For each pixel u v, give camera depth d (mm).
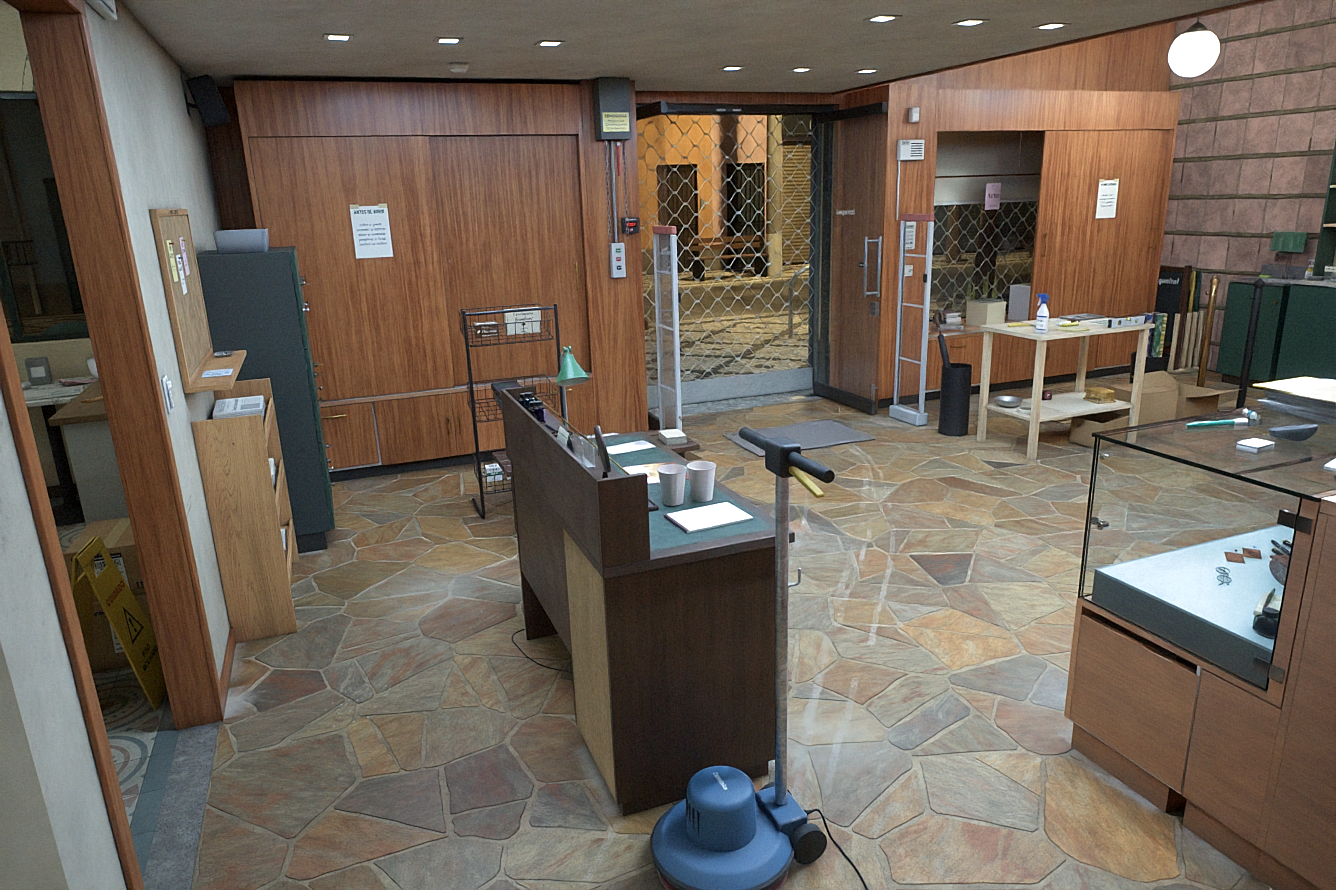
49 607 1523
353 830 2422
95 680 3249
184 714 2912
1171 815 2375
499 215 5448
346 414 5364
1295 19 6747
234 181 5311
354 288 5210
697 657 2373
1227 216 7455
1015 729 2769
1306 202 6850
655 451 3153
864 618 3517
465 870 2263
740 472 5404
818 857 2235
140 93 3154
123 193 2620
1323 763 1940
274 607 3506
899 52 4750
